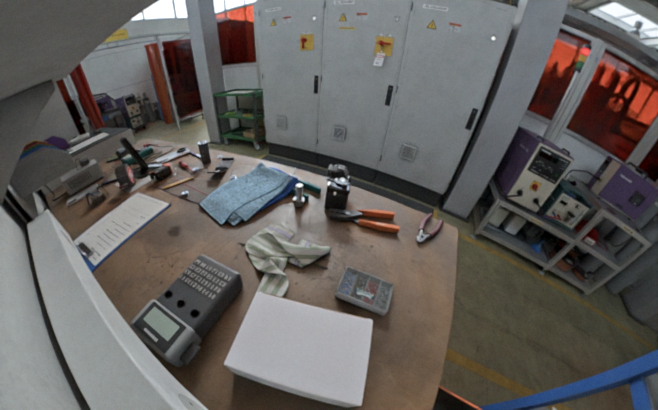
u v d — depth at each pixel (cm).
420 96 147.3
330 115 210.6
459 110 134.6
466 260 159.1
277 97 227.7
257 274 45.4
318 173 256.1
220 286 37.9
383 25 121.0
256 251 48.4
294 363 27.0
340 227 54.6
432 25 101.3
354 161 233.3
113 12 8.9
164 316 33.1
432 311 37.7
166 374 21.0
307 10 139.5
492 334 113.2
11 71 9.8
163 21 408.9
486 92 111.3
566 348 92.8
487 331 115.2
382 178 230.2
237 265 47.1
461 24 88.7
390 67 144.3
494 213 163.7
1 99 16.2
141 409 13.2
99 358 15.6
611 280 112.8
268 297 33.9
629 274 90.5
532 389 82.8
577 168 114.5
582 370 78.2
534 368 91.1
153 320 32.6
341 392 24.2
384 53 136.0
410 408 26.8
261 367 26.8
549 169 99.7
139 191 72.5
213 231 54.8
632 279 87.6
